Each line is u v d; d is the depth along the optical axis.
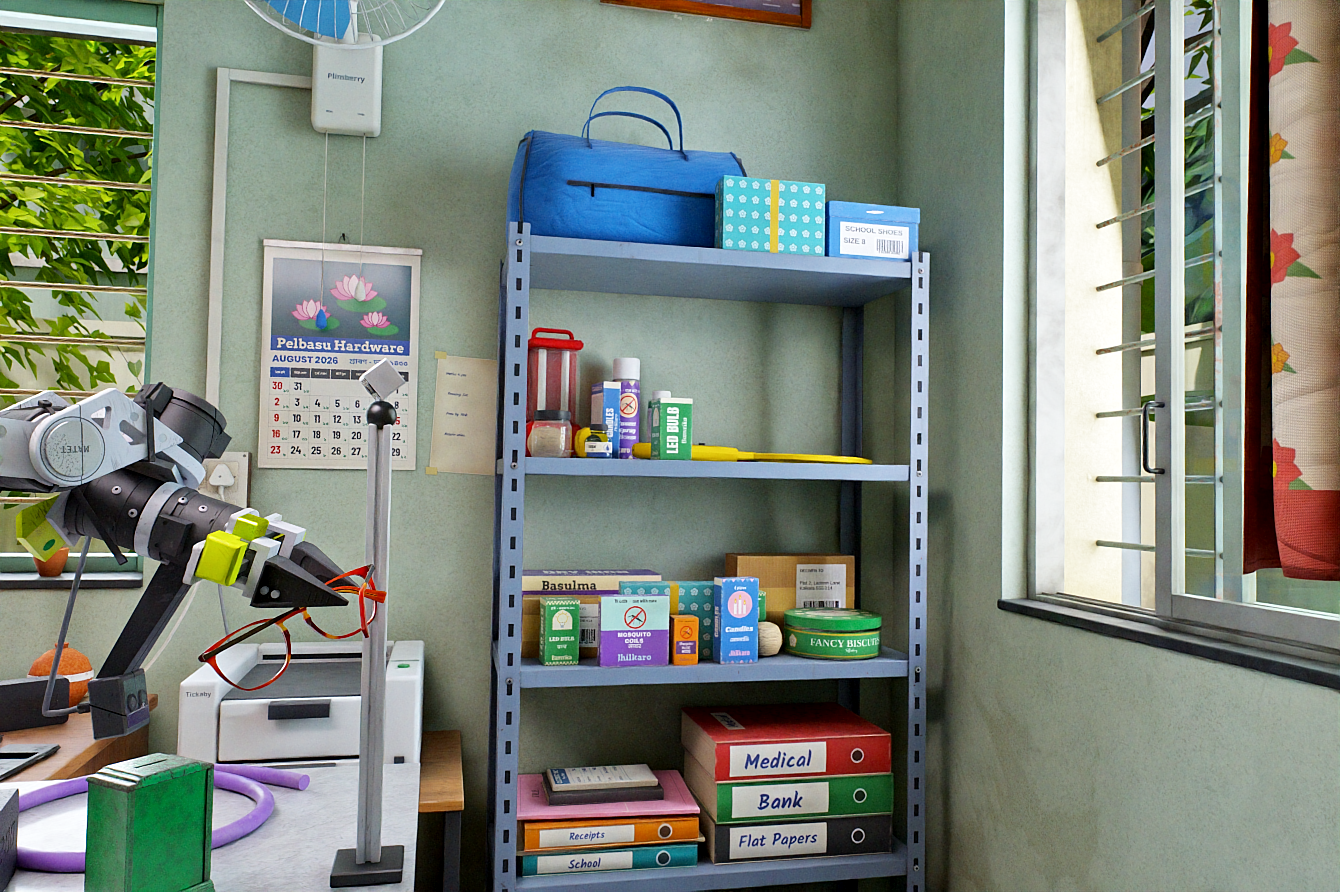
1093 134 1.860
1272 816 1.195
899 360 2.219
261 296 1.942
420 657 1.751
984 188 1.881
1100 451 1.842
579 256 1.743
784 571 2.037
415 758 1.579
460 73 2.043
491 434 2.032
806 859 1.826
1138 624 1.477
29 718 1.557
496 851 1.665
